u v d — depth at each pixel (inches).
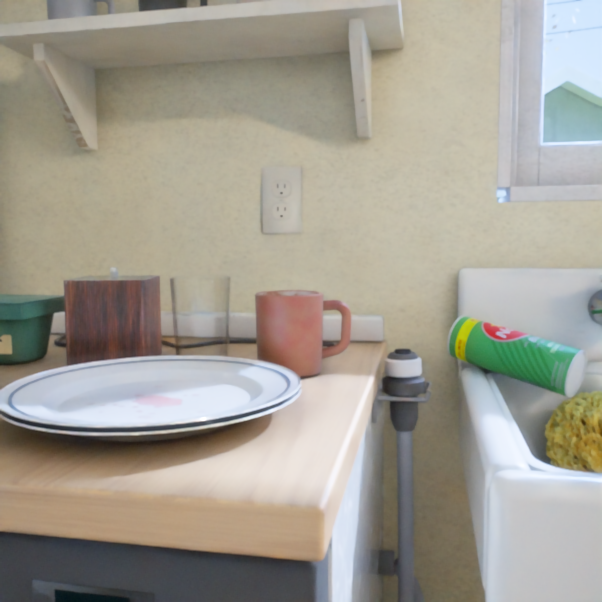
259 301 28.03
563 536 18.79
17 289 46.18
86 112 42.35
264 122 41.36
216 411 20.85
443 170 39.35
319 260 41.45
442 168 39.35
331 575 17.31
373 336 37.62
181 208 43.06
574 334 37.55
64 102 40.00
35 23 35.95
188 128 42.44
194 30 35.53
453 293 39.90
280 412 22.39
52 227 45.15
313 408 22.90
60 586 16.36
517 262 38.95
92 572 16.15
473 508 25.35
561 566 18.89
